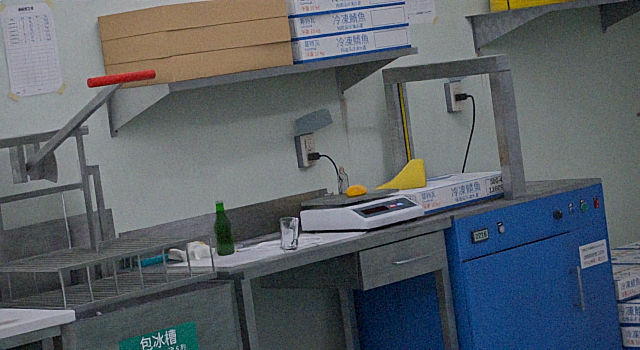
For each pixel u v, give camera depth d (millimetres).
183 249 6178
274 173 6580
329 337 6740
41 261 5487
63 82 5928
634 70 8186
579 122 7880
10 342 4943
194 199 6304
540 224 6599
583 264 6768
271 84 6589
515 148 6517
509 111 6502
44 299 5442
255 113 6527
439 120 7232
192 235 6210
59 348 5122
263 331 6506
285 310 6587
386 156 7004
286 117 6635
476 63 6536
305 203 6279
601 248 6851
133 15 5868
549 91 7741
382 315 6594
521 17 7218
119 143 6081
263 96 6558
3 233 5504
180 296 5403
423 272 6139
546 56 7737
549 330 6581
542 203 6612
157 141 6198
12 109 5781
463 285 6283
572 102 7851
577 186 6765
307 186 6695
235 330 5558
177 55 5796
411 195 6327
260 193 6526
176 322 5387
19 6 5816
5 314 5217
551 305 6596
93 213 5826
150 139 6177
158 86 5854
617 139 8071
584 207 6770
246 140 6490
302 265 6130
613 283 6896
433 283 6384
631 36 8182
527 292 6501
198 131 6331
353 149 6876
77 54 5974
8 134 5766
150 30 5816
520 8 7154
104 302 5243
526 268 6504
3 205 5740
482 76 7432
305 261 5748
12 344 4947
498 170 7477
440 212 6390
